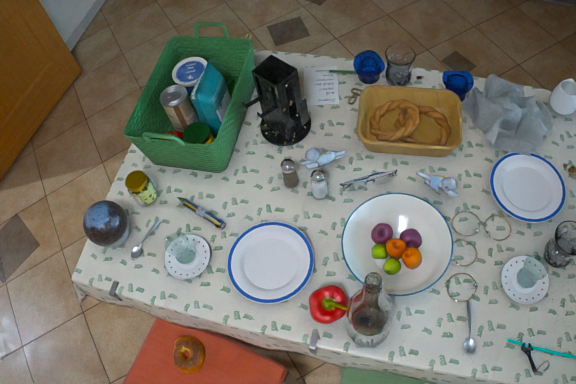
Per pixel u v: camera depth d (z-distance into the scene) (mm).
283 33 2529
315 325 1018
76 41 2777
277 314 1041
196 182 1234
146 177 1170
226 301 1071
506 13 2410
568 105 1128
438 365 938
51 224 2150
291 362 1712
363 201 1143
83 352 1828
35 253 2086
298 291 1039
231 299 1072
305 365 1700
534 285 979
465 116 1219
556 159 1121
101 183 2220
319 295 976
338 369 1677
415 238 1022
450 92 1183
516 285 986
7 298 1992
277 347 1089
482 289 999
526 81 2170
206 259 1114
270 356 1734
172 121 1286
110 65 2617
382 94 1237
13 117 2272
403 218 1081
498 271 1012
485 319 967
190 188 1228
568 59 2205
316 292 981
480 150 1165
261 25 2586
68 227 2128
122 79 2542
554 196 1058
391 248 1024
